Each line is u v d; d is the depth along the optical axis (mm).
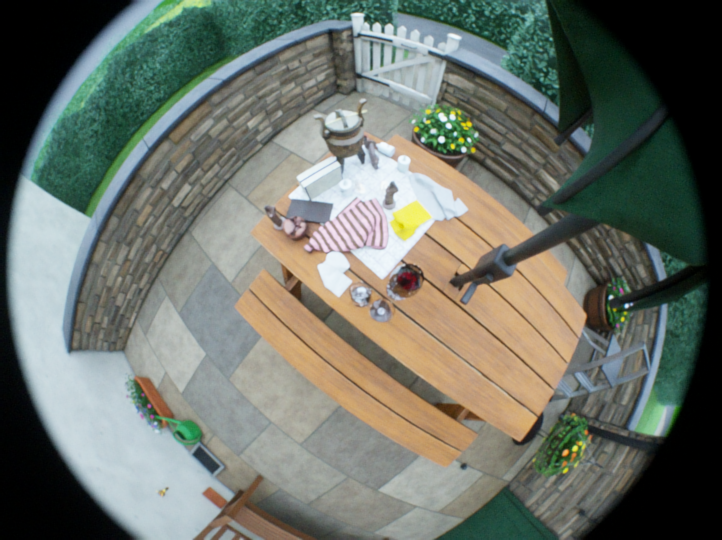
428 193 815
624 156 58
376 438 1256
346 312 737
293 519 1023
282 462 1210
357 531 979
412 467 1176
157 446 916
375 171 850
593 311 1194
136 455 615
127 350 1419
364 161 840
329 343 1003
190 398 1328
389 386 946
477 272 525
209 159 1422
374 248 768
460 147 1283
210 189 1657
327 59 1497
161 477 645
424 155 1217
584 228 199
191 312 1498
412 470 1168
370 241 764
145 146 858
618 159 65
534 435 1123
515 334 688
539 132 982
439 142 1342
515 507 669
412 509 1047
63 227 994
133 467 475
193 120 1037
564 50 56
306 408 1324
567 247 1498
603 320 1054
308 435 1273
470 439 846
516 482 946
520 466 1055
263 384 1367
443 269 756
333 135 650
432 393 1317
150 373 1370
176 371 1383
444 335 706
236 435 1263
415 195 817
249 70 1063
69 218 1184
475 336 698
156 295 1545
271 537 640
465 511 971
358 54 1461
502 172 1572
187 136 1101
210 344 1438
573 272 1441
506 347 703
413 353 698
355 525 1007
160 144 940
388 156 871
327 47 1347
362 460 1212
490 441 1177
